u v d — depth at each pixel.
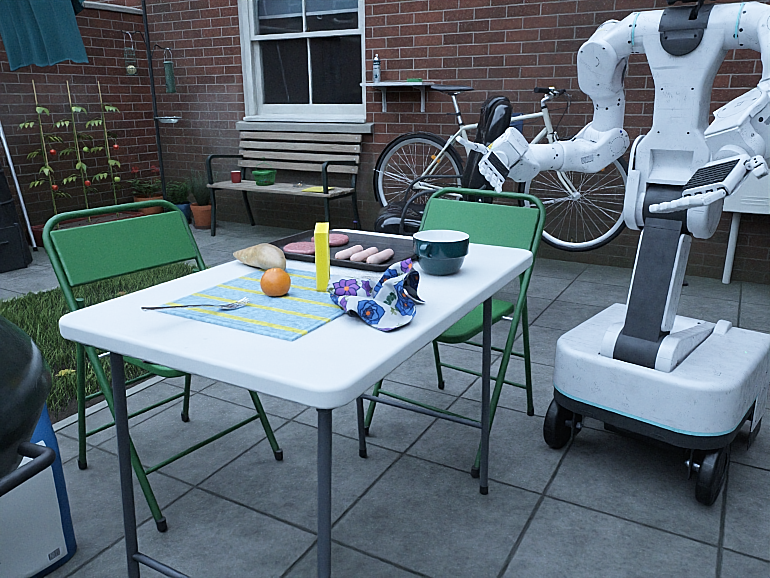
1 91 4.665
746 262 3.785
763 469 1.905
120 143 5.611
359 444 1.963
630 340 1.750
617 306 2.203
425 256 1.285
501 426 2.162
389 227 2.921
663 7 3.650
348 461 1.959
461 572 1.500
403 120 4.645
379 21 4.533
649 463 1.940
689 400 1.629
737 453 1.991
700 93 1.557
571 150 1.815
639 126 3.877
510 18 4.083
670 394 1.654
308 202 5.266
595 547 1.580
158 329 1.038
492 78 4.242
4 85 4.677
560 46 3.979
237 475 1.890
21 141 4.845
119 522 1.683
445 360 2.706
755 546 1.581
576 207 3.801
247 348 0.957
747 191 3.493
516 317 1.907
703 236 1.665
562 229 4.278
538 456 1.981
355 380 0.857
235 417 2.233
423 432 2.126
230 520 1.689
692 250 3.914
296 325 1.039
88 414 2.248
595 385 1.791
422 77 4.484
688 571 1.499
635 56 3.787
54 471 1.477
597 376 1.781
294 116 5.170
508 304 2.006
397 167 4.771
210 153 5.659
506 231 1.986
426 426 2.165
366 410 2.278
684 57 1.547
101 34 5.301
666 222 1.698
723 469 1.767
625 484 1.836
